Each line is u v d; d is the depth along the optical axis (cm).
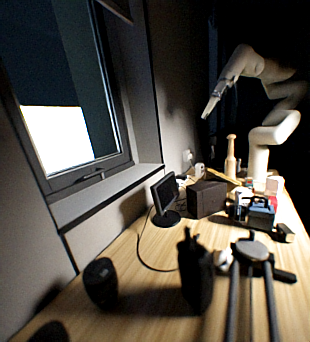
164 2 79.1
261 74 73.3
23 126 49.5
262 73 72.9
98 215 51.8
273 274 36.8
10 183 31.7
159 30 76.8
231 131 401.8
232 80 64.0
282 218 56.5
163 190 56.2
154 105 80.5
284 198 68.6
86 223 47.9
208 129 168.0
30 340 26.5
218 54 209.5
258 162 84.4
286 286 35.0
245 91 357.5
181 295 36.1
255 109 359.8
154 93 78.1
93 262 37.1
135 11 69.0
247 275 38.5
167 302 35.0
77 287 41.4
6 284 32.2
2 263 31.4
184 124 115.8
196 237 51.6
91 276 33.5
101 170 69.5
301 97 77.8
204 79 156.1
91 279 32.9
